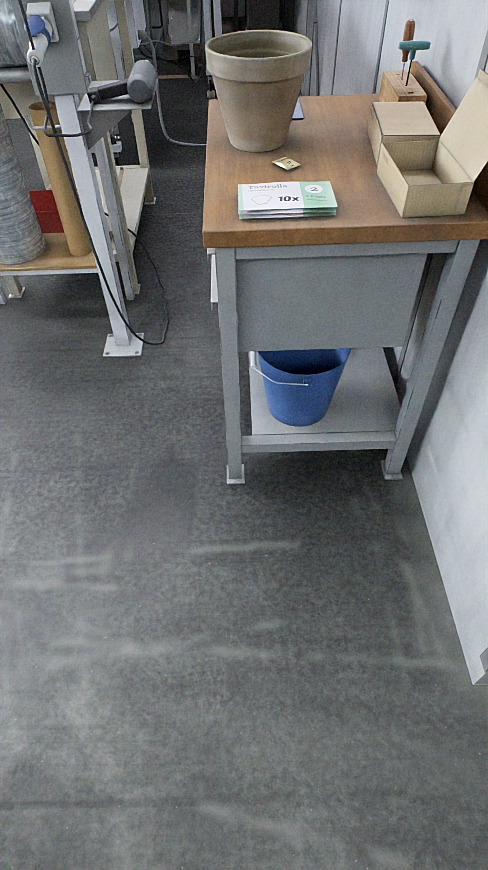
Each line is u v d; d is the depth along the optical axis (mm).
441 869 1122
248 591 1536
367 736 1287
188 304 2455
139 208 2655
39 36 1342
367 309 1335
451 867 1123
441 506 1534
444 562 1524
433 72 1495
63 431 1960
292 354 1755
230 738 1292
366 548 1616
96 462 1861
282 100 1252
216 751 1274
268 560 1598
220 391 2076
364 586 1537
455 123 1162
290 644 1435
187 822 1185
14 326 2380
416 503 1717
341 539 1639
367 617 1477
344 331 1386
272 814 1191
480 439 1271
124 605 1518
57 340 2307
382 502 1723
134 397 2066
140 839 1168
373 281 1274
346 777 1233
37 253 2130
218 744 1284
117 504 1744
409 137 1233
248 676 1384
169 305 2453
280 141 1354
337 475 1798
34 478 1822
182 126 3886
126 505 1740
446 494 1493
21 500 1764
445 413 1483
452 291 1244
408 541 1628
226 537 1653
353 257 1225
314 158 1323
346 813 1189
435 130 1241
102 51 2336
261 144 1334
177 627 1473
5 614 1510
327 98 1601
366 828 1170
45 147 1828
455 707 1324
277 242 1124
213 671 1394
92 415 2009
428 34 1524
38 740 1299
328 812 1191
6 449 1910
